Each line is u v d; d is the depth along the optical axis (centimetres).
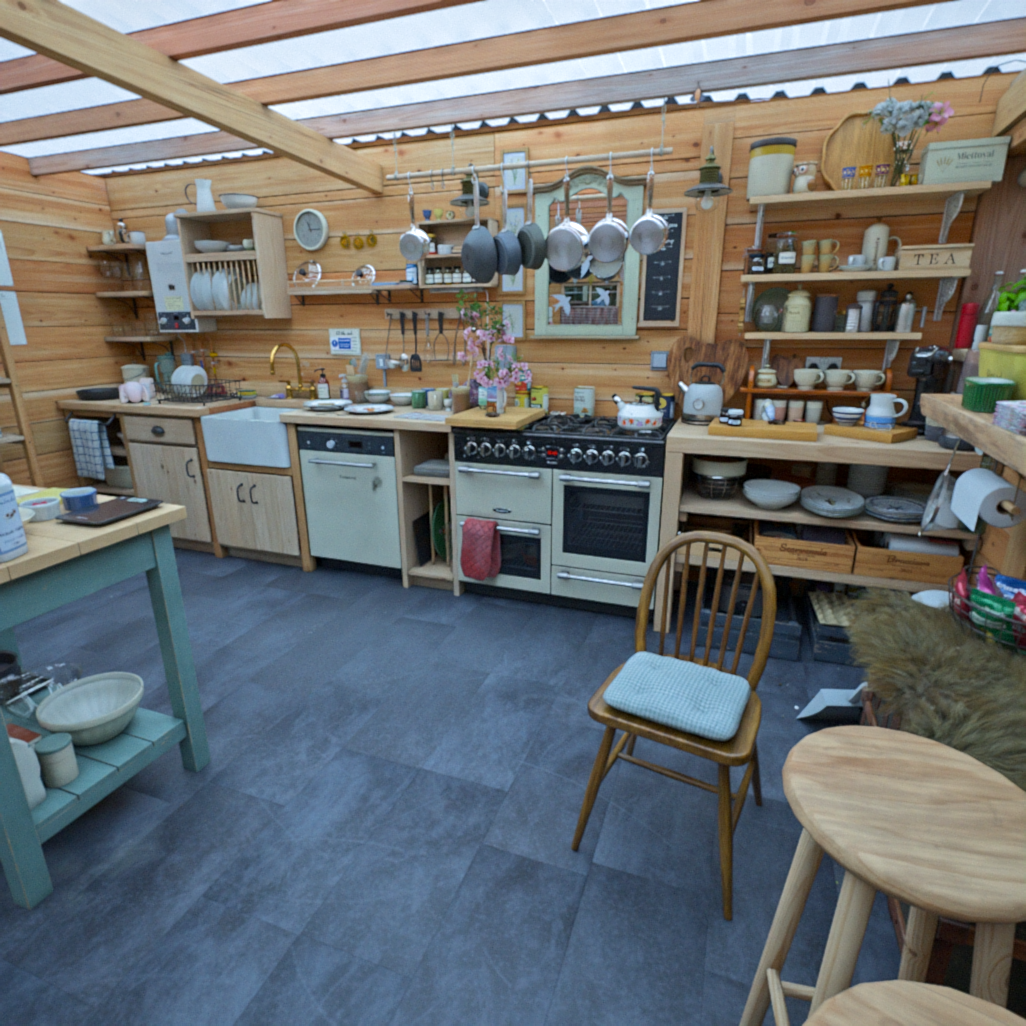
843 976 81.6
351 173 313.0
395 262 350.0
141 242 392.4
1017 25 200.5
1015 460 128.9
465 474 301.8
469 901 155.4
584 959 141.2
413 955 142.3
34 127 297.6
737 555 267.1
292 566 367.2
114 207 409.1
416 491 334.7
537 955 142.1
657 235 254.9
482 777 197.4
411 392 342.9
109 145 339.4
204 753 202.3
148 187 395.1
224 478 358.9
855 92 257.3
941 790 84.9
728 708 149.3
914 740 94.7
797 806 83.2
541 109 257.3
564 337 323.0
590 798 165.7
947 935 120.1
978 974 78.6
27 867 152.2
